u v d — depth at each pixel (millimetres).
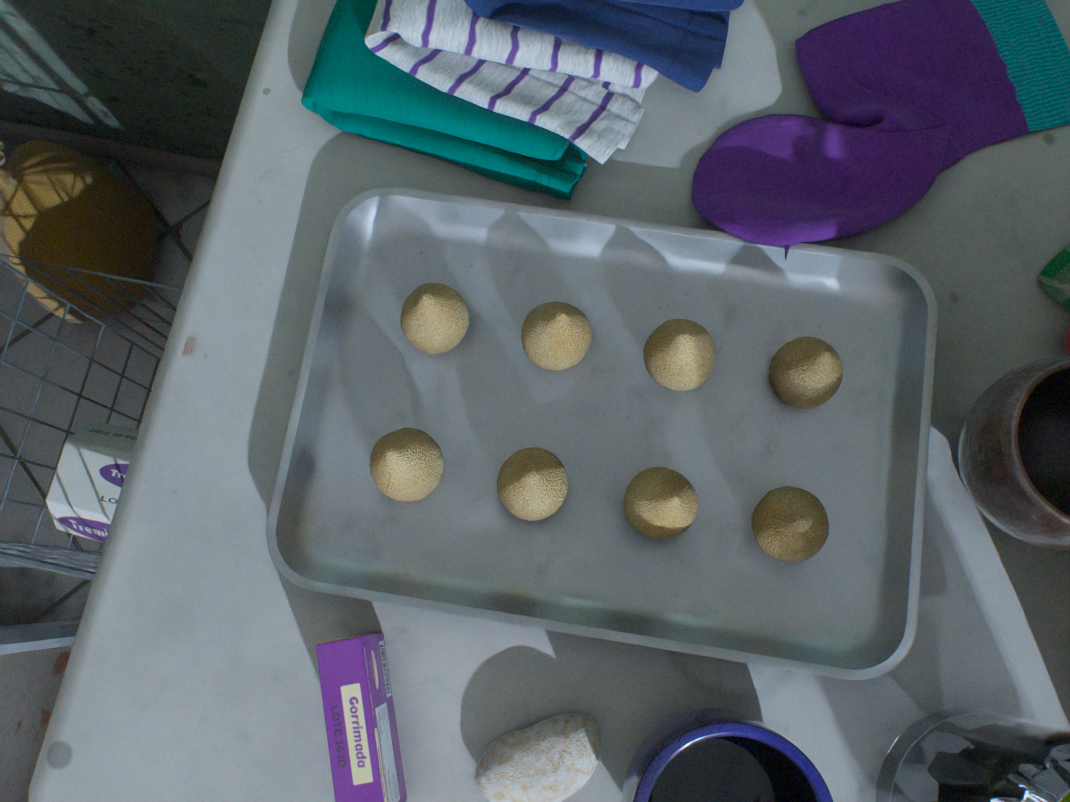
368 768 385
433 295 437
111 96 1286
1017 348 473
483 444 469
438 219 489
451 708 442
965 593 447
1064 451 439
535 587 453
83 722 445
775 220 464
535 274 488
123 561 462
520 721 440
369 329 484
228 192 505
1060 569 448
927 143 466
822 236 467
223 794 436
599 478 464
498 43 490
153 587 458
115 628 455
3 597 1353
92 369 1426
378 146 508
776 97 508
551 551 456
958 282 482
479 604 437
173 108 1281
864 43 510
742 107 507
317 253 495
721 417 469
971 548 452
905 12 514
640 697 441
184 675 449
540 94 498
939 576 449
